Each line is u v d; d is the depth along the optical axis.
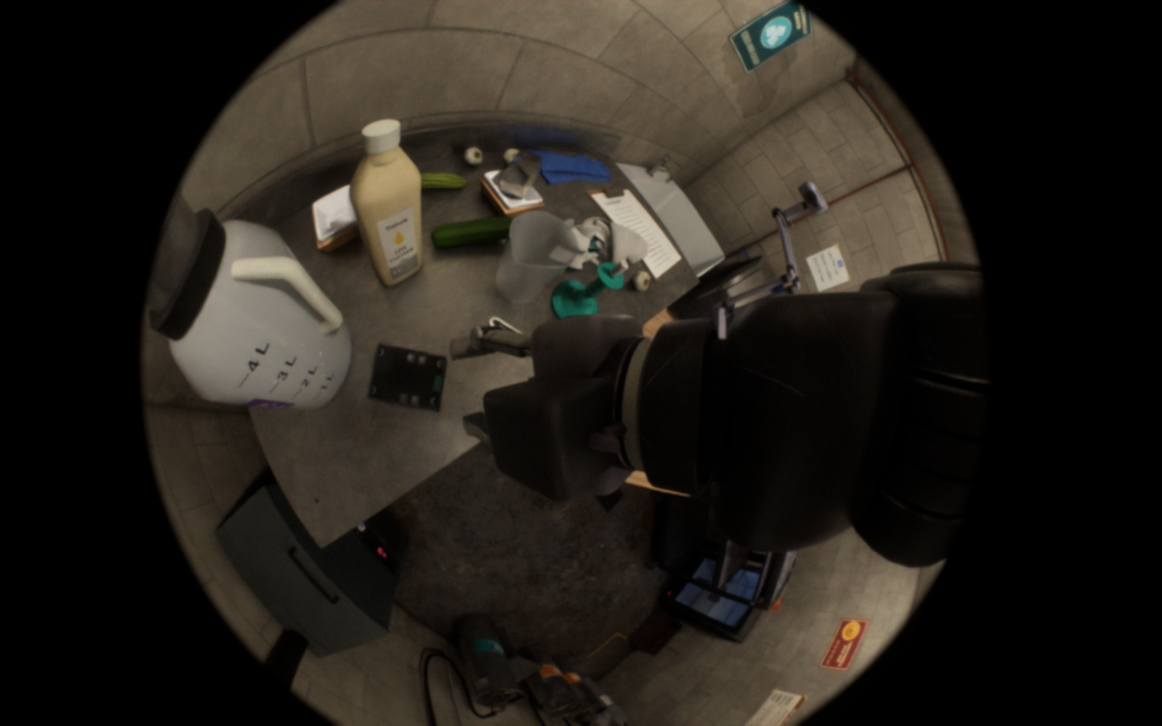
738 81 0.306
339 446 0.230
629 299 0.534
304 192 0.192
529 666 0.628
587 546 1.262
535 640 0.916
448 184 0.358
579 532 1.263
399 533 0.739
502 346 0.100
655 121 0.558
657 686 0.649
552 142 0.515
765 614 0.796
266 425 0.163
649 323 0.718
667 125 0.595
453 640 0.707
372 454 0.254
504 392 0.052
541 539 1.154
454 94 0.240
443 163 0.383
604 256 0.502
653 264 0.607
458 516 0.996
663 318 0.758
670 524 1.357
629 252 0.514
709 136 0.722
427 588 0.788
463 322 0.356
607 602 1.212
